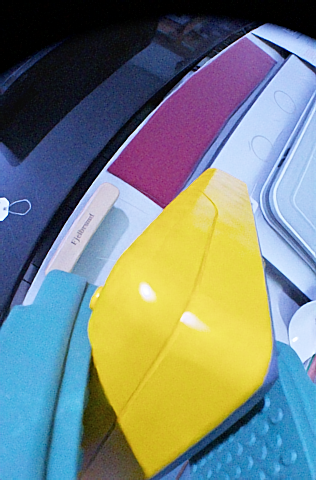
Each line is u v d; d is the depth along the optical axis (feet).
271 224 1.582
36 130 1.065
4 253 1.161
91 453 0.170
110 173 1.279
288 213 1.467
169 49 1.217
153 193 1.393
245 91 1.486
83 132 1.188
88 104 1.146
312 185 1.526
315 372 2.051
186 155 1.422
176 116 1.338
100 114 1.196
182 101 1.326
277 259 1.676
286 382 0.171
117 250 1.385
